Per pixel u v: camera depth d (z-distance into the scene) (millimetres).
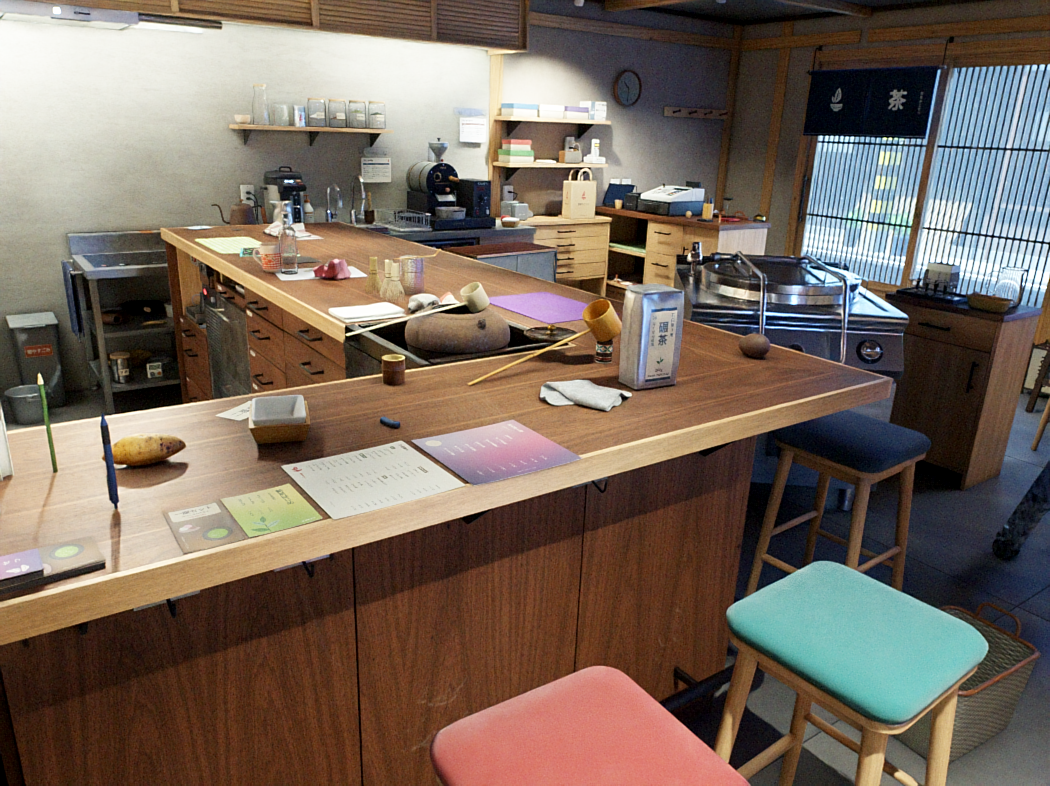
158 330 4000
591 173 6031
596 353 1866
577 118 5590
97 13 3636
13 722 1072
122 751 1175
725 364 1892
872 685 1216
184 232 3709
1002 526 3230
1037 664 2376
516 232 5059
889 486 3566
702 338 2126
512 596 1552
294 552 1058
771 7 5745
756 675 2281
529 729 1097
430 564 1411
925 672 1251
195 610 1178
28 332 3955
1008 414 3601
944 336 3512
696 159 6618
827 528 3159
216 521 1067
